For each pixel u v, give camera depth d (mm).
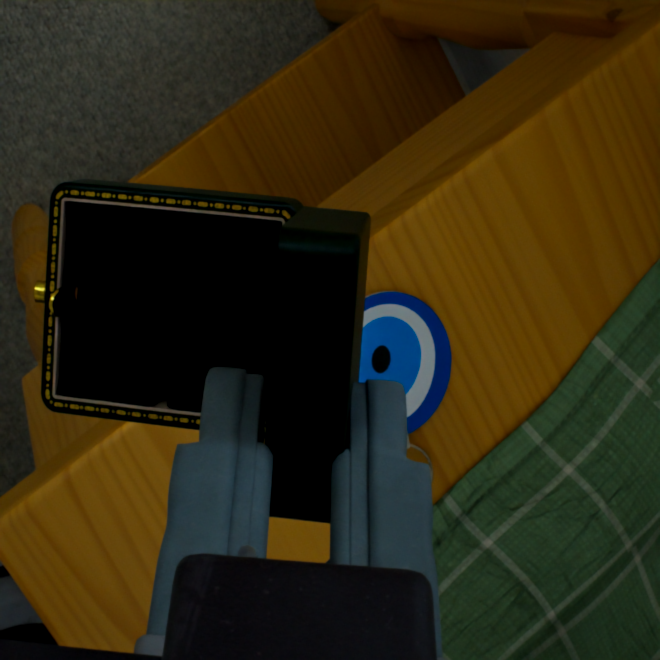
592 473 589
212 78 1325
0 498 556
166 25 1302
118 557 555
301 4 1333
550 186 572
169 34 1305
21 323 1325
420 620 155
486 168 563
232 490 221
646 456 591
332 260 228
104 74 1296
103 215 290
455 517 587
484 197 565
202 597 155
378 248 557
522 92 711
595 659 629
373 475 226
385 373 566
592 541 592
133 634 564
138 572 559
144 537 556
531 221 573
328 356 231
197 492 220
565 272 582
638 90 574
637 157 580
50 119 1291
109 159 1315
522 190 569
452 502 587
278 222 286
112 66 1296
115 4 1284
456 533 587
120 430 545
